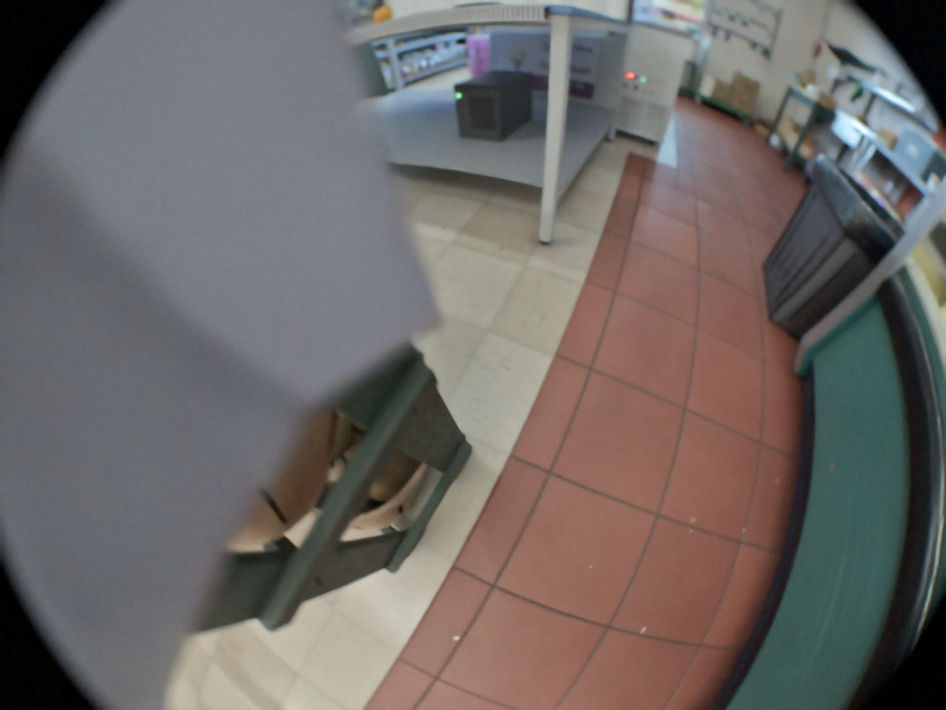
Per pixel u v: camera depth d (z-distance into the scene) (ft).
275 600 0.582
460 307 3.138
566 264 3.324
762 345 2.627
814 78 2.592
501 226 3.702
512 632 1.723
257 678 1.374
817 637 0.554
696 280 3.092
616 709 1.229
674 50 2.780
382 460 0.836
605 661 1.503
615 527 2.043
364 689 1.474
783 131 4.800
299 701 1.314
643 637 1.556
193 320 0.164
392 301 0.297
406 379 0.883
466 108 3.188
